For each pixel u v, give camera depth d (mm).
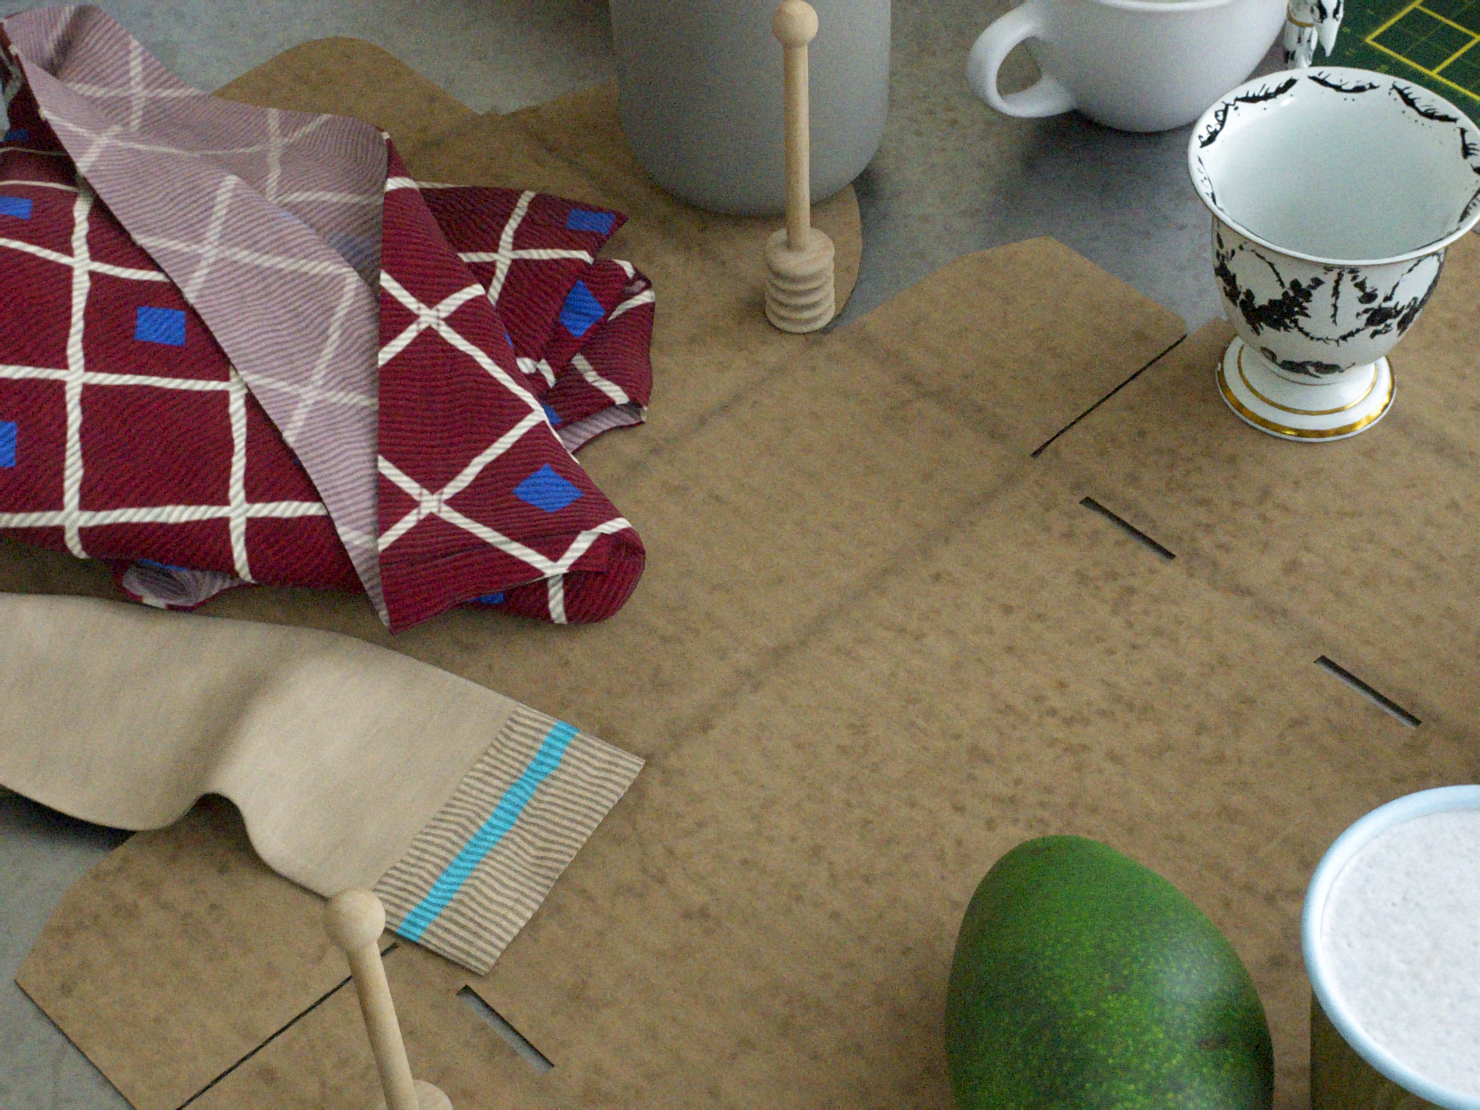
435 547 722
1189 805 688
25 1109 643
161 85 879
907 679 718
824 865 680
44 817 699
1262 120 751
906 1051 644
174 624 735
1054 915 592
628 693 718
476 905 670
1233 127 746
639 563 729
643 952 664
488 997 657
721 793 695
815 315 801
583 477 743
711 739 707
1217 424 776
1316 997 561
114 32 882
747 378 794
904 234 836
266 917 674
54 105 827
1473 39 886
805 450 774
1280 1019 646
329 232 802
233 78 897
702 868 680
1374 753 697
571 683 721
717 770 700
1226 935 662
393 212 787
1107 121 859
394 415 749
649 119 813
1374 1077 548
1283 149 760
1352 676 715
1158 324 804
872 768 699
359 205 810
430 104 882
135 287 775
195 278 781
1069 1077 568
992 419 780
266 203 799
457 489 736
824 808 691
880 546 749
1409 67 878
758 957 662
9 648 727
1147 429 776
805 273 787
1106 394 786
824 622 732
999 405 784
